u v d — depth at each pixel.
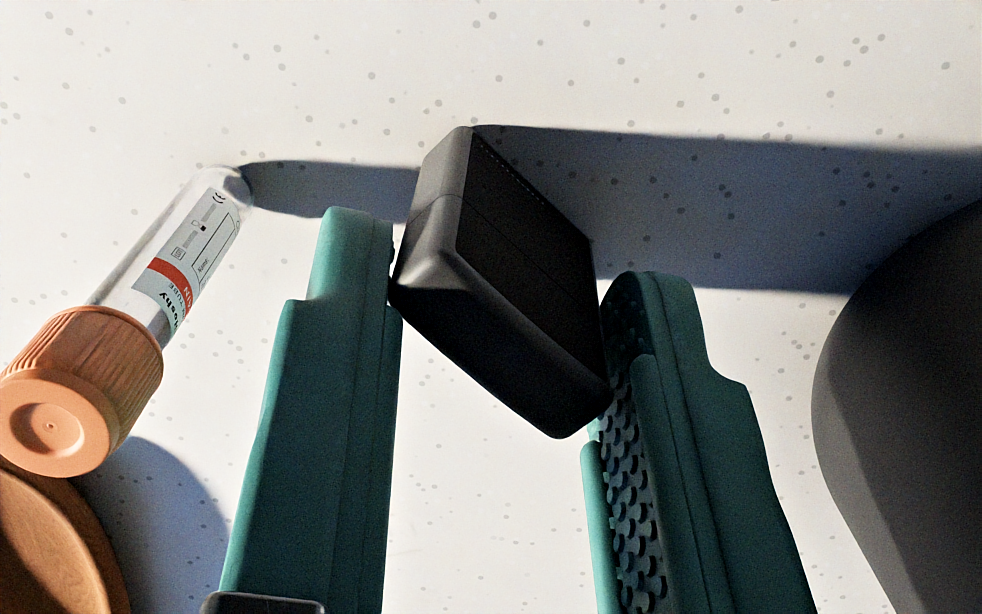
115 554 0.233
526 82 0.172
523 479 0.221
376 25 0.168
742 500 0.121
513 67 0.171
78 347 0.118
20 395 0.114
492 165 0.170
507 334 0.133
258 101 0.176
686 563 0.113
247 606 0.091
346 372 0.118
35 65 0.175
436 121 0.177
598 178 0.181
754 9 0.164
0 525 0.224
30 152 0.184
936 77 0.169
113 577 0.230
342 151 0.181
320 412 0.112
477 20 0.167
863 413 0.167
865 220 0.183
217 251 0.158
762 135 0.175
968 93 0.170
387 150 0.180
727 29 0.166
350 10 0.167
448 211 0.141
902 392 0.158
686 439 0.127
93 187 0.187
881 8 0.163
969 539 0.136
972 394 0.145
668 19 0.165
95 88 0.177
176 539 0.236
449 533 0.231
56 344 0.118
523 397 0.138
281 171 0.183
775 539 0.118
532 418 0.141
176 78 0.175
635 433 0.138
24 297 0.201
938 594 0.142
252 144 0.181
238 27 0.169
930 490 0.146
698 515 0.118
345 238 0.137
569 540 0.230
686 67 0.169
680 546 0.114
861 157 0.177
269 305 0.200
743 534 0.116
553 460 0.218
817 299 0.193
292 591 0.095
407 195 0.185
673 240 0.187
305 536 0.100
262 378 0.209
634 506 0.135
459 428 0.214
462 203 0.145
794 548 0.118
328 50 0.171
